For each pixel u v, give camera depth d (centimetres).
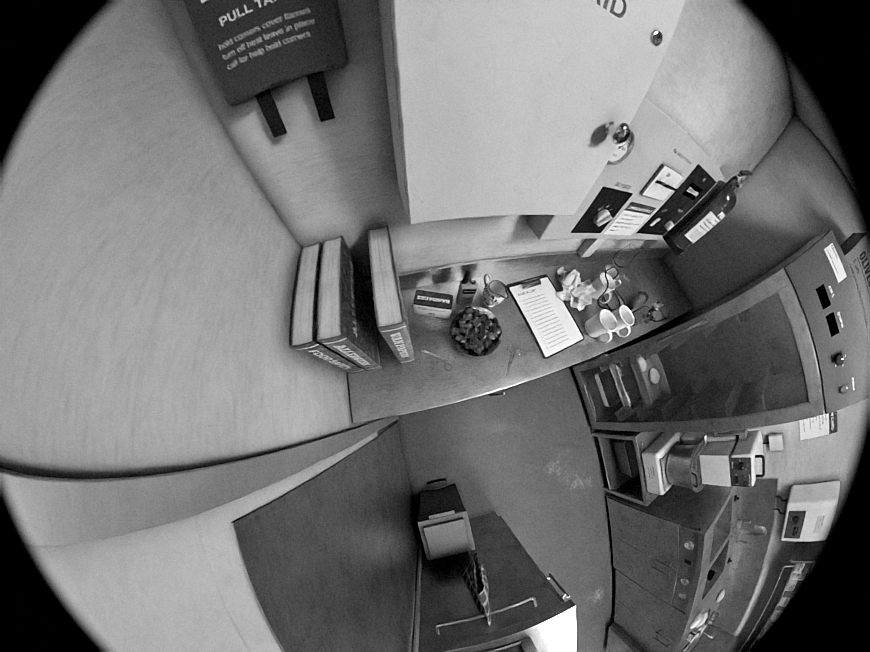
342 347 35.2
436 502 94.3
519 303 67.5
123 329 6.2
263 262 27.5
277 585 10.3
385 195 36.5
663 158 20.4
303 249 39.3
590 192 32.3
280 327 30.6
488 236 54.4
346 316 34.7
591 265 76.6
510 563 56.9
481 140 18.1
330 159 26.5
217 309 17.4
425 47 8.5
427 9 5.3
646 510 61.8
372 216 40.6
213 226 16.5
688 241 42.9
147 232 7.9
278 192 28.4
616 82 8.6
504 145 18.7
